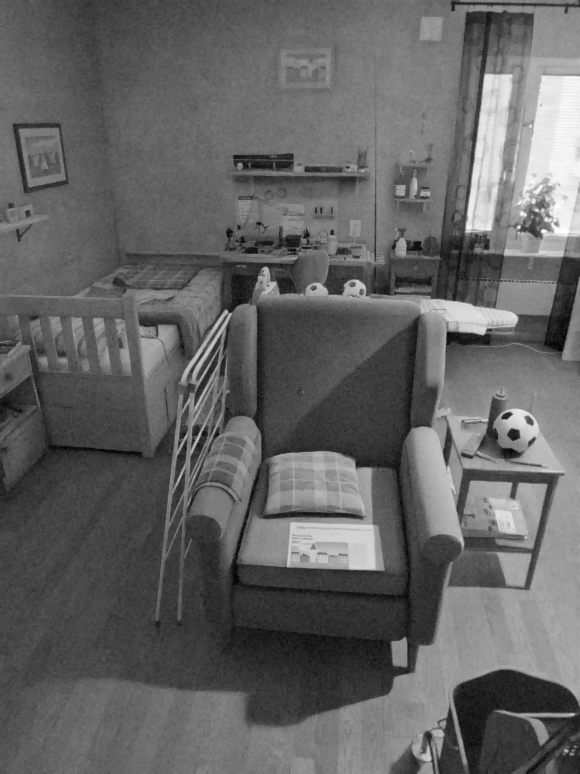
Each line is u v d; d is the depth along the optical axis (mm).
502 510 2129
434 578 1480
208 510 1490
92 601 1984
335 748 1507
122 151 4169
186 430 2981
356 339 1924
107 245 4297
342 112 3875
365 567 1536
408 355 1921
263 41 3735
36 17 3114
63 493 2571
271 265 3833
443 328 1782
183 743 1516
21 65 3017
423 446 1790
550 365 3972
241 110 3947
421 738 1448
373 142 3937
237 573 1667
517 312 4246
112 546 2250
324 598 1585
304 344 1951
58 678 1695
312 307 1917
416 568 1493
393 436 2010
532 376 3796
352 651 1801
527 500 2535
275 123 3959
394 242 4146
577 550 2228
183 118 4016
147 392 2736
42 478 2678
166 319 3156
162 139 4098
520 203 3940
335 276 3813
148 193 4287
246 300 4576
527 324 4378
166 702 1630
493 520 2075
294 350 1961
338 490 1752
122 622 1901
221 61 3821
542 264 4161
